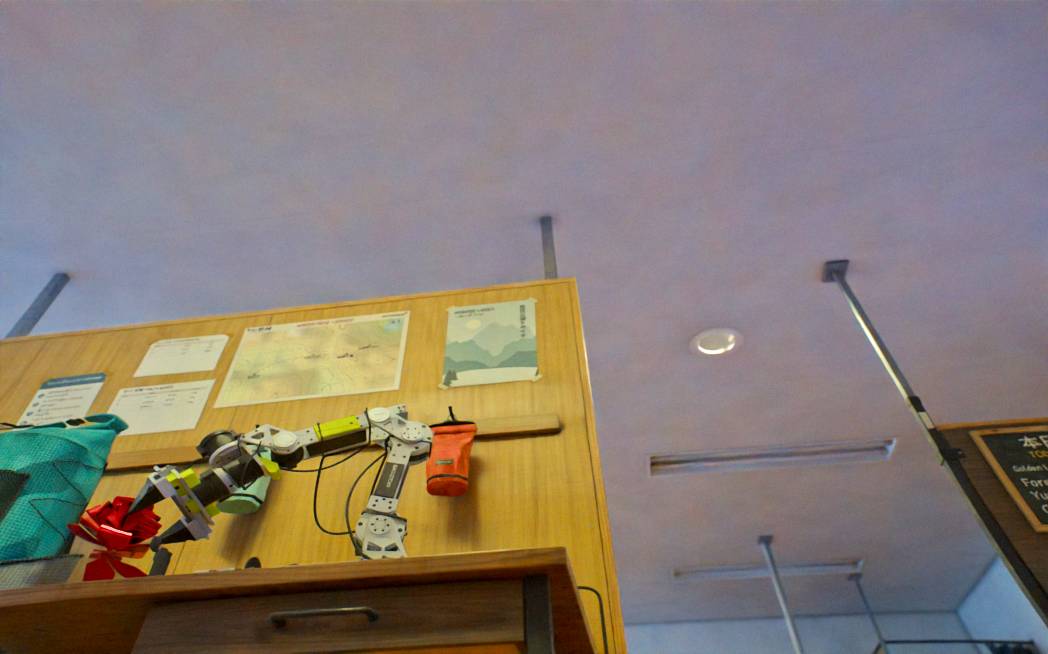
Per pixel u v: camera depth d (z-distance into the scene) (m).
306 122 2.369
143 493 1.265
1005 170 2.532
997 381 3.465
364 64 2.215
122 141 2.426
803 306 3.059
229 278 2.920
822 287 2.972
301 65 2.218
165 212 2.658
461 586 1.011
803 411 3.659
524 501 1.704
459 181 2.550
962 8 2.103
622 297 3.012
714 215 2.676
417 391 2.037
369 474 1.838
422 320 2.276
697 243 2.782
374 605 1.010
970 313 3.096
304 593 1.042
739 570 5.238
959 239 2.774
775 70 2.238
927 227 2.727
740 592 5.499
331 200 2.615
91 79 2.255
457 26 2.126
